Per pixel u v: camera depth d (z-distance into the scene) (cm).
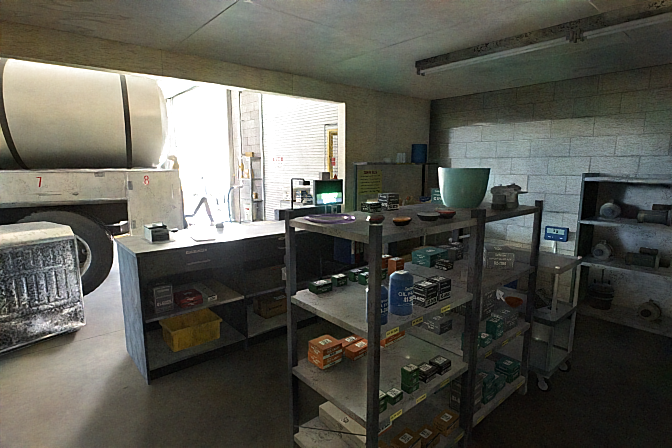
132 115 428.2
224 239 284.8
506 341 218.7
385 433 194.8
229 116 978.9
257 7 210.4
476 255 183.0
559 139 398.2
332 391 168.1
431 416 208.0
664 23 234.5
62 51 248.7
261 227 339.3
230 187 1005.1
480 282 189.1
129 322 284.8
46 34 242.4
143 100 434.3
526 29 244.4
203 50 289.4
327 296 181.3
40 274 314.2
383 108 455.1
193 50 289.4
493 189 214.2
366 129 440.6
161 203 451.3
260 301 342.5
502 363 244.6
